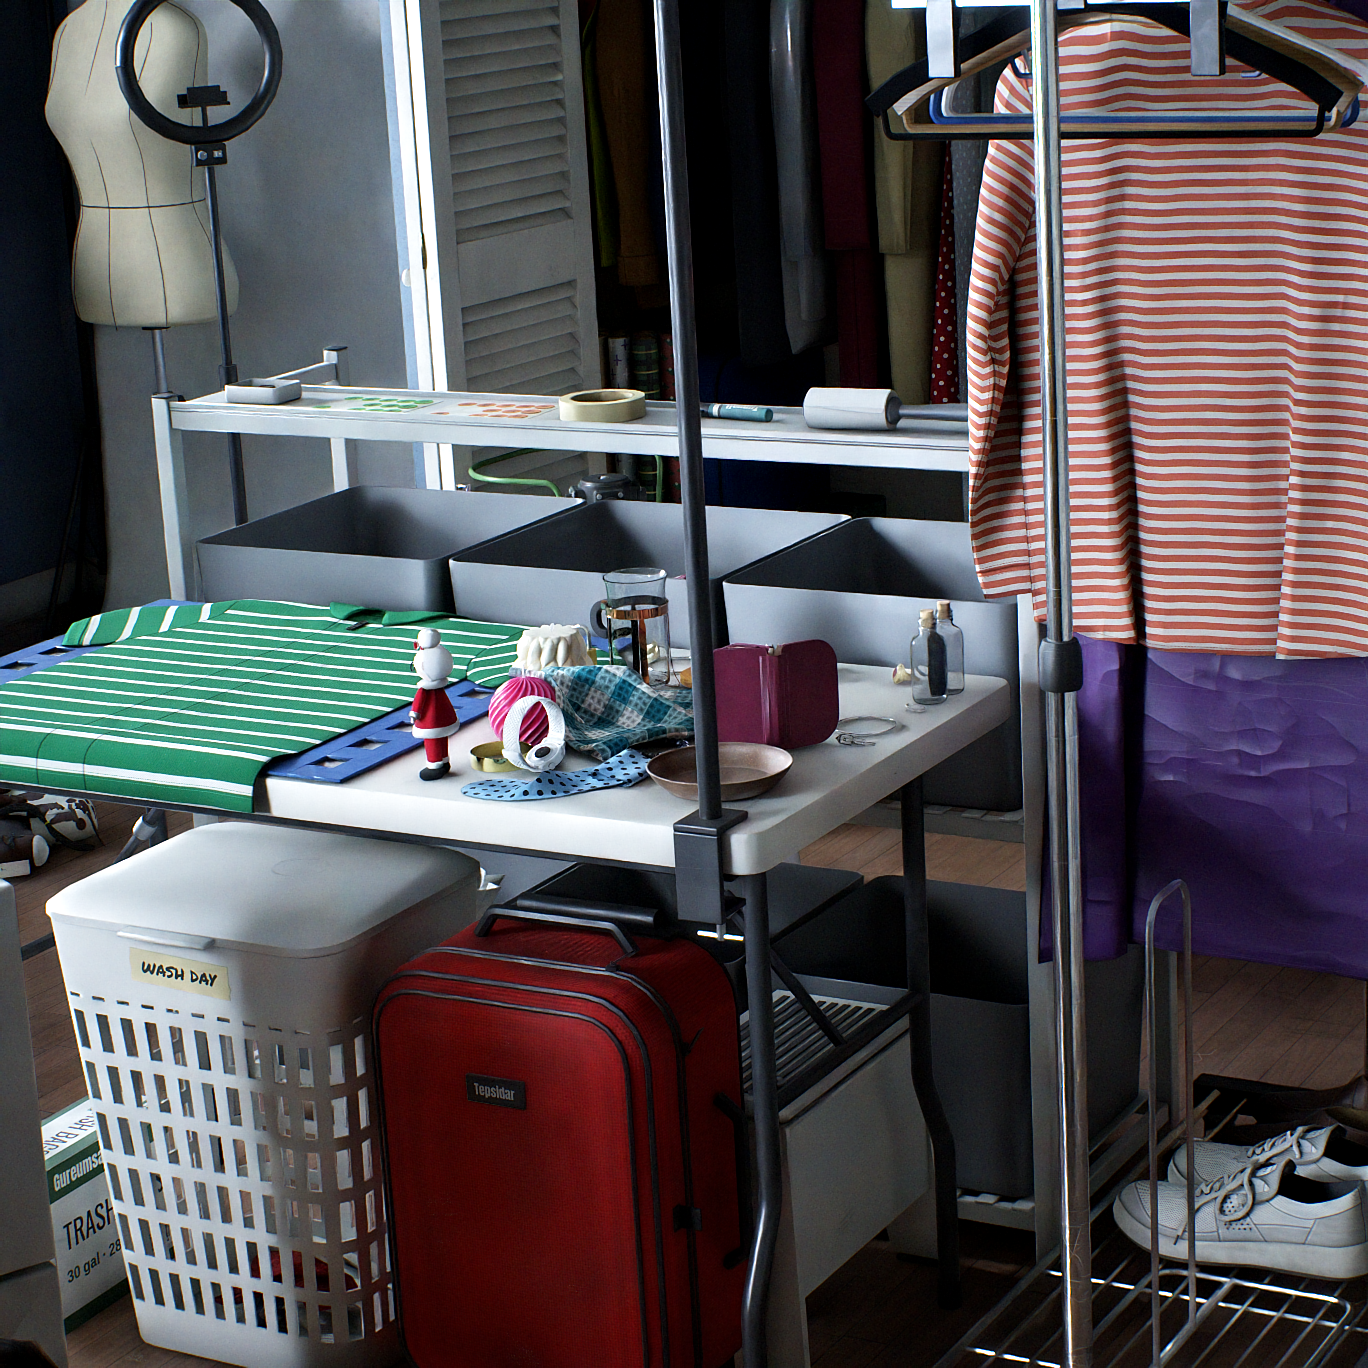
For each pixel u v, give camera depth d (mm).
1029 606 3567
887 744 3328
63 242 7377
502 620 3951
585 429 3805
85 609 7429
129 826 5741
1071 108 3177
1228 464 3203
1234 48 2808
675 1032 3275
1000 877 5201
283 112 6693
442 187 5430
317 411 3996
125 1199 3666
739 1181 3371
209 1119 3866
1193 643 3267
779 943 3980
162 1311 3695
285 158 6717
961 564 4031
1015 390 3311
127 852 3866
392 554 4468
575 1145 3281
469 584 3960
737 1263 3403
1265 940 3453
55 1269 3056
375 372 6719
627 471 6015
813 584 3978
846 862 5319
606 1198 3282
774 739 3300
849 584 4064
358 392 4135
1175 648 3275
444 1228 3393
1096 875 3521
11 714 3599
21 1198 3021
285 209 6745
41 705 3631
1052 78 2770
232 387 4112
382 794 3264
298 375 4353
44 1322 3059
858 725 3404
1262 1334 3323
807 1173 3506
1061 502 2866
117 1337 3756
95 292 6427
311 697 3600
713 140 5933
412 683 3636
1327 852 3389
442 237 5444
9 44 7212
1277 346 3153
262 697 3612
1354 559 3161
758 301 5802
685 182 2931
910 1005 3540
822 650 3322
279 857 3677
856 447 3630
